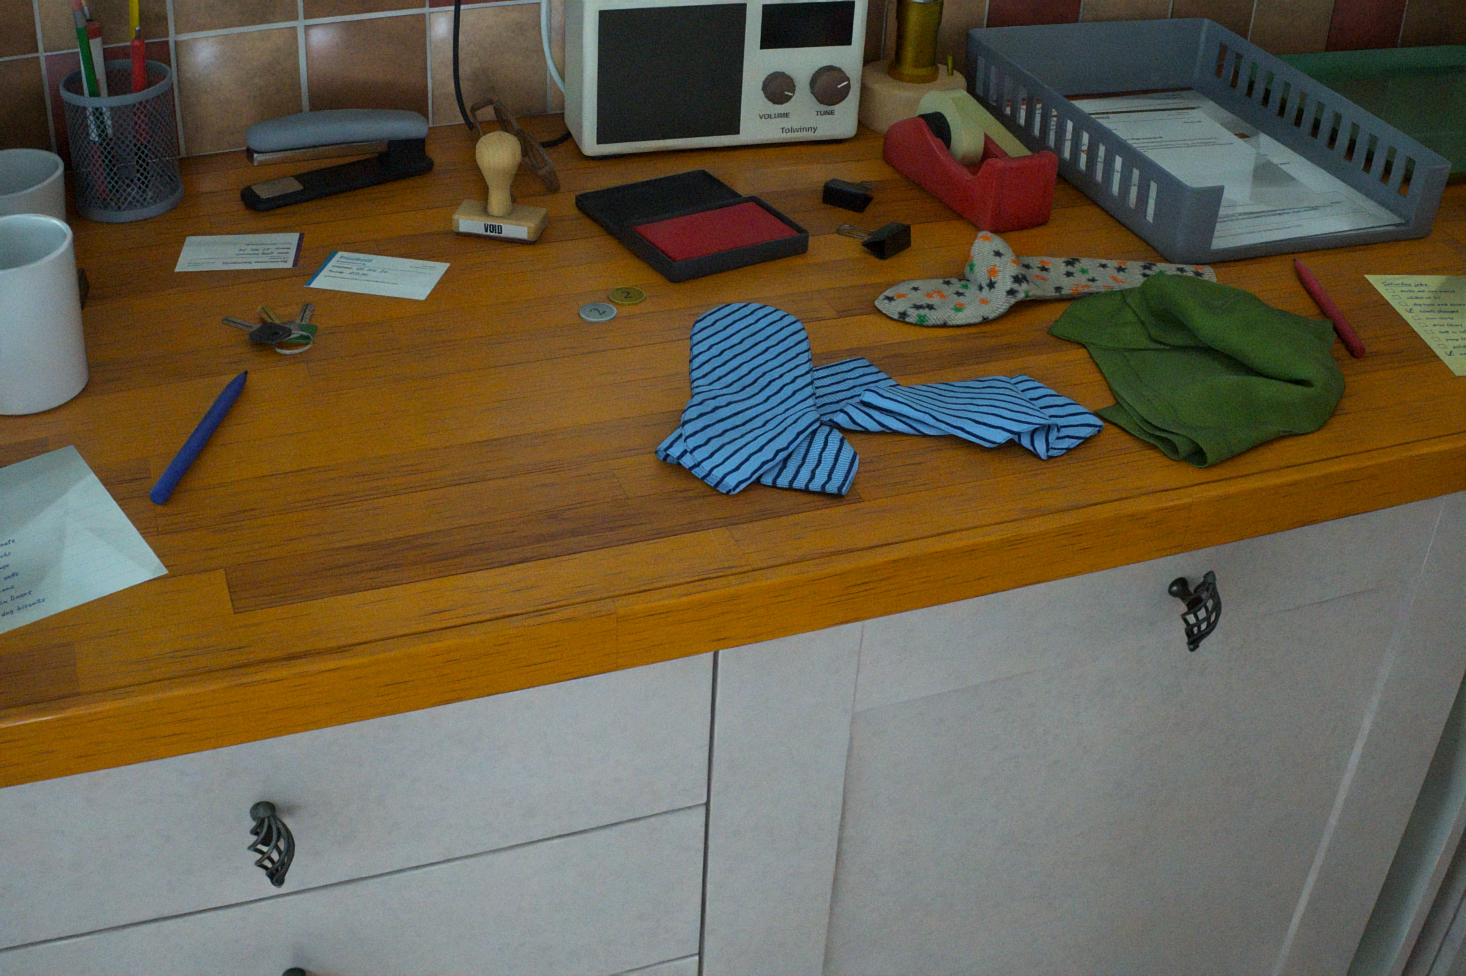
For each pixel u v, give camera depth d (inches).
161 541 34.62
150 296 43.48
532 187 50.08
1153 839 47.05
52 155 46.44
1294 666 45.16
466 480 37.10
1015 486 38.05
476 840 36.95
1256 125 57.67
